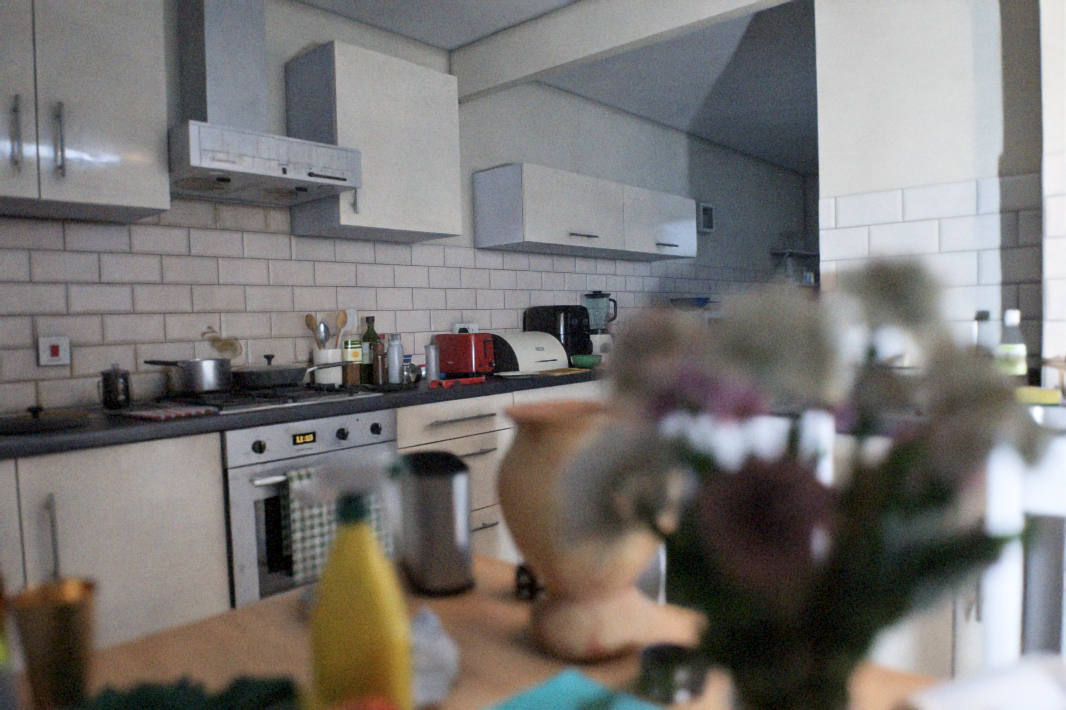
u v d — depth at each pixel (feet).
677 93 13.733
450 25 10.267
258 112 8.254
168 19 8.107
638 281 15.272
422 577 3.479
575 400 3.204
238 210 8.755
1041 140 6.323
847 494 1.346
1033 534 1.199
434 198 9.644
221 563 6.648
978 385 1.375
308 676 2.695
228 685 2.373
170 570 6.300
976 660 4.874
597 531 1.691
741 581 1.265
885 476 1.288
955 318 6.860
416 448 8.365
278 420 6.998
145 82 6.891
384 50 10.369
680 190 16.578
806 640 1.376
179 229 8.236
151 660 2.843
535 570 2.778
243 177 7.426
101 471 5.878
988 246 6.639
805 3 9.788
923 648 5.100
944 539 1.290
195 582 6.466
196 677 2.698
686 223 14.574
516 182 11.070
